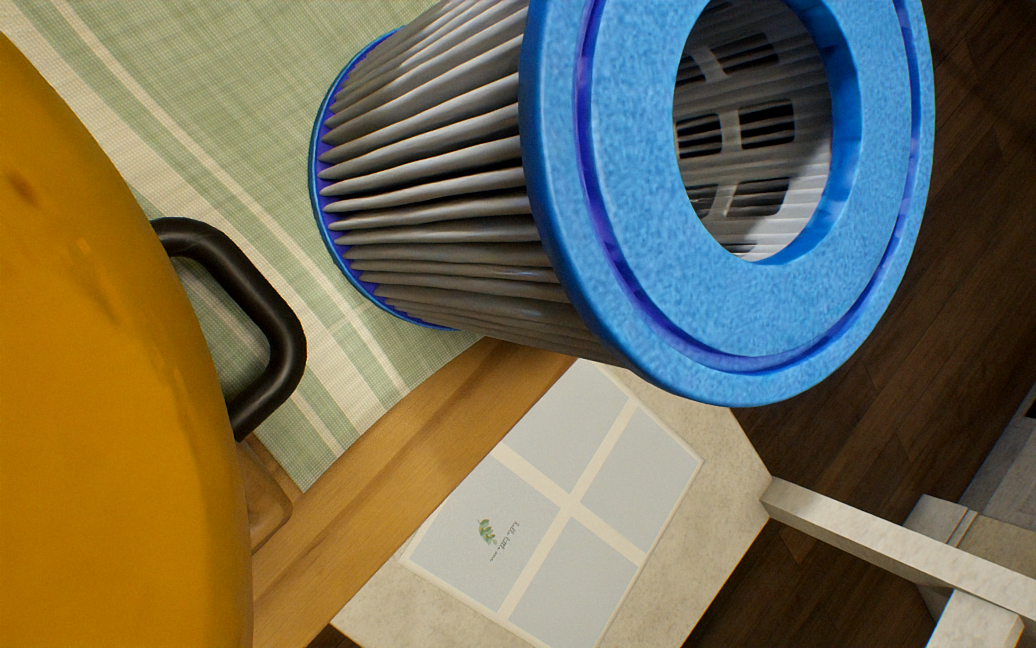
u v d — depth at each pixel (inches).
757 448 57.73
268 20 8.48
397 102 6.46
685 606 29.62
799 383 5.56
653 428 27.79
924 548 25.97
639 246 4.62
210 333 8.48
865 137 5.69
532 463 25.15
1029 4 71.11
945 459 71.69
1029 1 71.05
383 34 9.18
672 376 4.88
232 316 8.58
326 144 8.72
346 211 8.11
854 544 27.77
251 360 8.74
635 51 4.46
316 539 9.43
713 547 30.11
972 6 66.37
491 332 7.36
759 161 6.72
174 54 8.03
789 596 61.61
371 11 9.07
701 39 6.71
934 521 67.43
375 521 9.82
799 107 7.11
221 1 8.21
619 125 4.45
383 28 9.17
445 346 10.02
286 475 9.15
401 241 6.95
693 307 4.91
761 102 6.68
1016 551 61.80
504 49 4.74
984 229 71.09
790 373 5.50
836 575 64.63
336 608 9.66
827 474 62.55
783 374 5.46
